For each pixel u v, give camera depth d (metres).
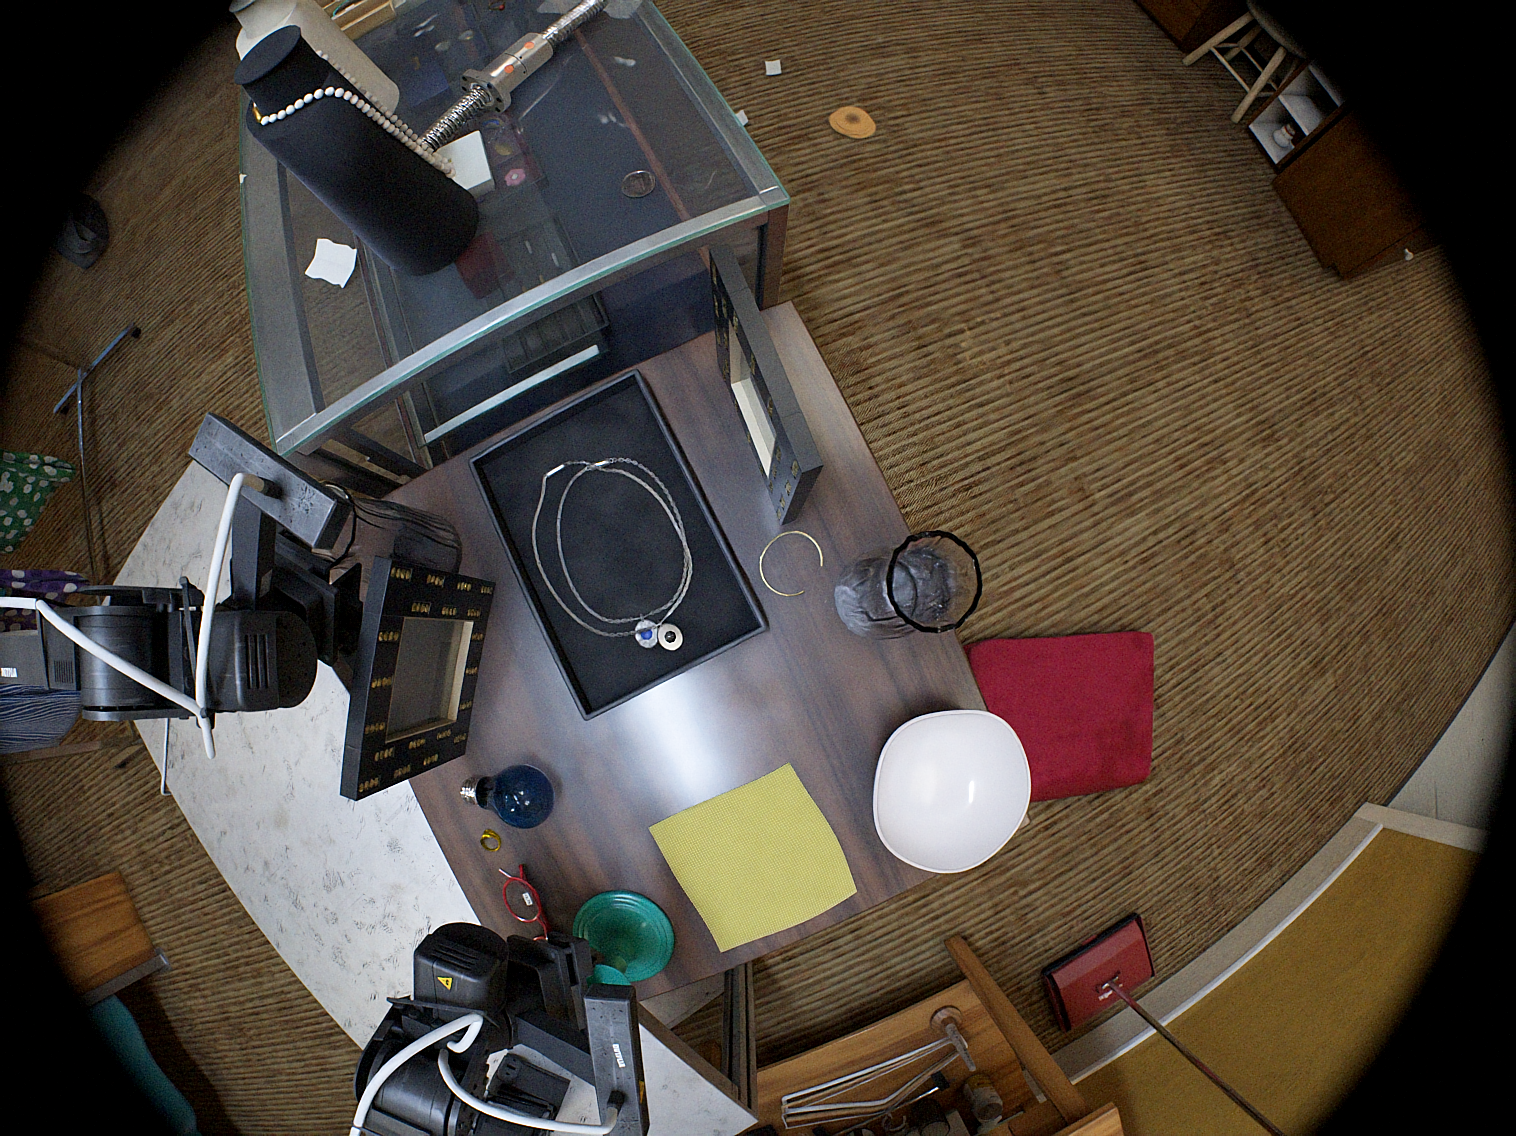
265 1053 1.380
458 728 0.623
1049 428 1.489
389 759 0.479
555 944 0.509
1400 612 1.481
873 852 0.651
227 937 1.400
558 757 0.652
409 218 0.416
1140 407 1.495
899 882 0.649
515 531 0.658
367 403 0.526
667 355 0.673
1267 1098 0.823
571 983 0.493
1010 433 1.487
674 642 0.647
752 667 0.659
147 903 1.397
